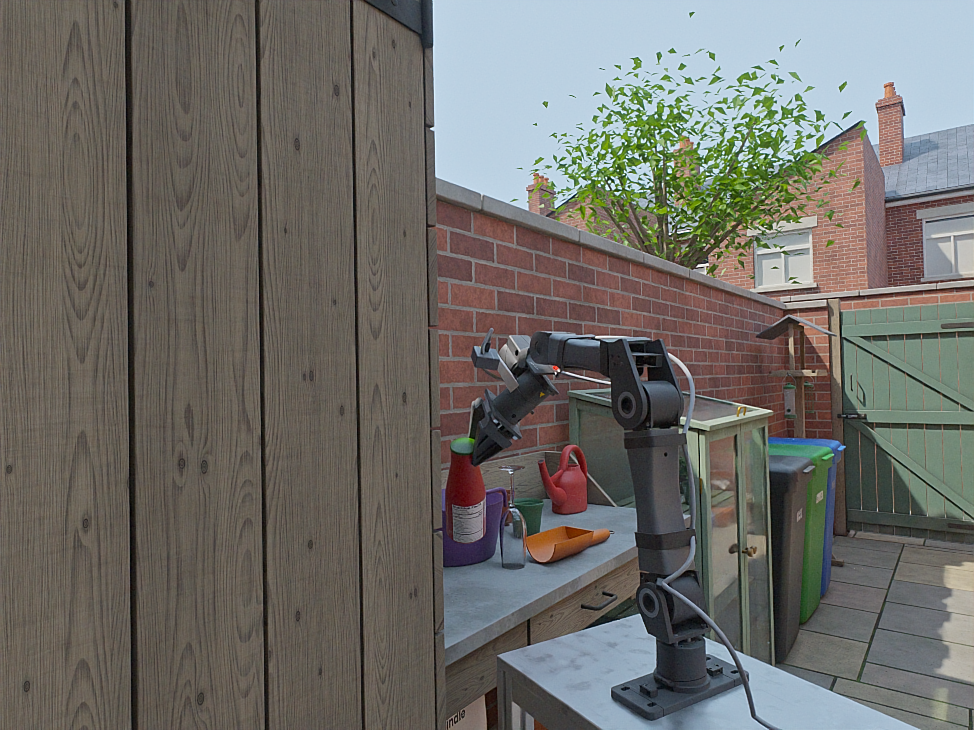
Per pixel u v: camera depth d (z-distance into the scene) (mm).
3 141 415
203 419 519
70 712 436
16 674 412
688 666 801
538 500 1667
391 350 692
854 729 727
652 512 841
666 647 812
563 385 2283
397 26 714
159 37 499
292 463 586
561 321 2284
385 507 678
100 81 463
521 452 2055
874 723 738
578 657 927
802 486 2788
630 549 1488
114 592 461
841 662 2763
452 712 1003
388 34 702
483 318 1912
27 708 417
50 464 431
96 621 451
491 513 1393
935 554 4340
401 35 718
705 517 1923
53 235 436
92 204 457
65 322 441
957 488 4470
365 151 670
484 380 1907
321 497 611
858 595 3580
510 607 1119
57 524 433
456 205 1832
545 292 2202
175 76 508
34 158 429
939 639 2978
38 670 422
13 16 421
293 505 586
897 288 5748
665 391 862
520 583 1248
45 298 432
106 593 457
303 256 602
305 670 591
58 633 432
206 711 514
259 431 560
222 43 542
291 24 599
